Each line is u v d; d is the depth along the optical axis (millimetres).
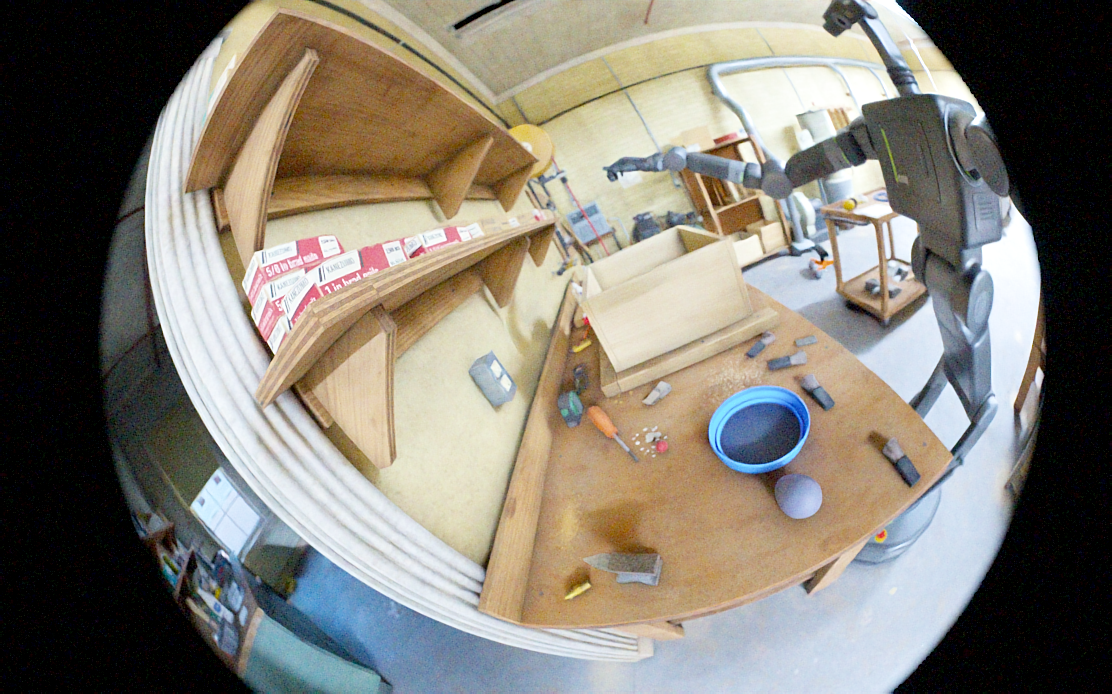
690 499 407
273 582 1305
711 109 2503
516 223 737
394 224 530
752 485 365
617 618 282
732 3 1229
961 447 204
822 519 249
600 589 335
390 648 850
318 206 324
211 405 127
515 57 1898
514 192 1197
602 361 871
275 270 189
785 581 219
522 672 698
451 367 560
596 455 605
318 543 198
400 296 282
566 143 2892
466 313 690
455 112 428
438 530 353
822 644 317
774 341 603
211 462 1313
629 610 287
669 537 367
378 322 206
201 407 121
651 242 1028
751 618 594
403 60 212
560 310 1511
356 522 234
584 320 1316
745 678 377
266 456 168
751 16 1457
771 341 607
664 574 316
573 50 2112
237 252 185
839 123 2053
